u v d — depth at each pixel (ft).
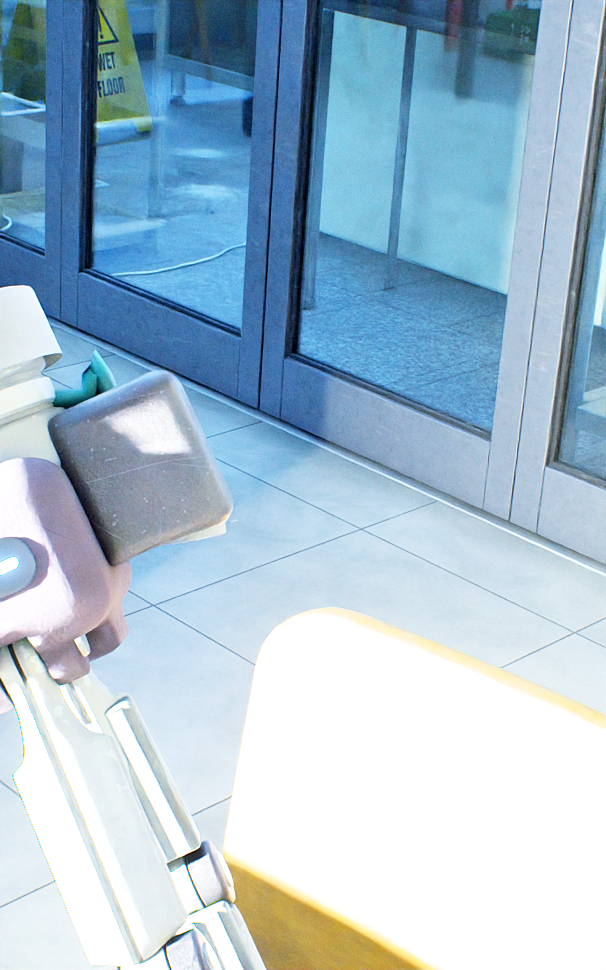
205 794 6.424
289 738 2.207
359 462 9.324
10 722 6.785
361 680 2.132
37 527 0.833
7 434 0.868
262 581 8.014
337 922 2.213
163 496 0.885
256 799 2.253
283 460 9.316
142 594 7.822
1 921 5.688
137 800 0.856
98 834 0.835
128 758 0.987
